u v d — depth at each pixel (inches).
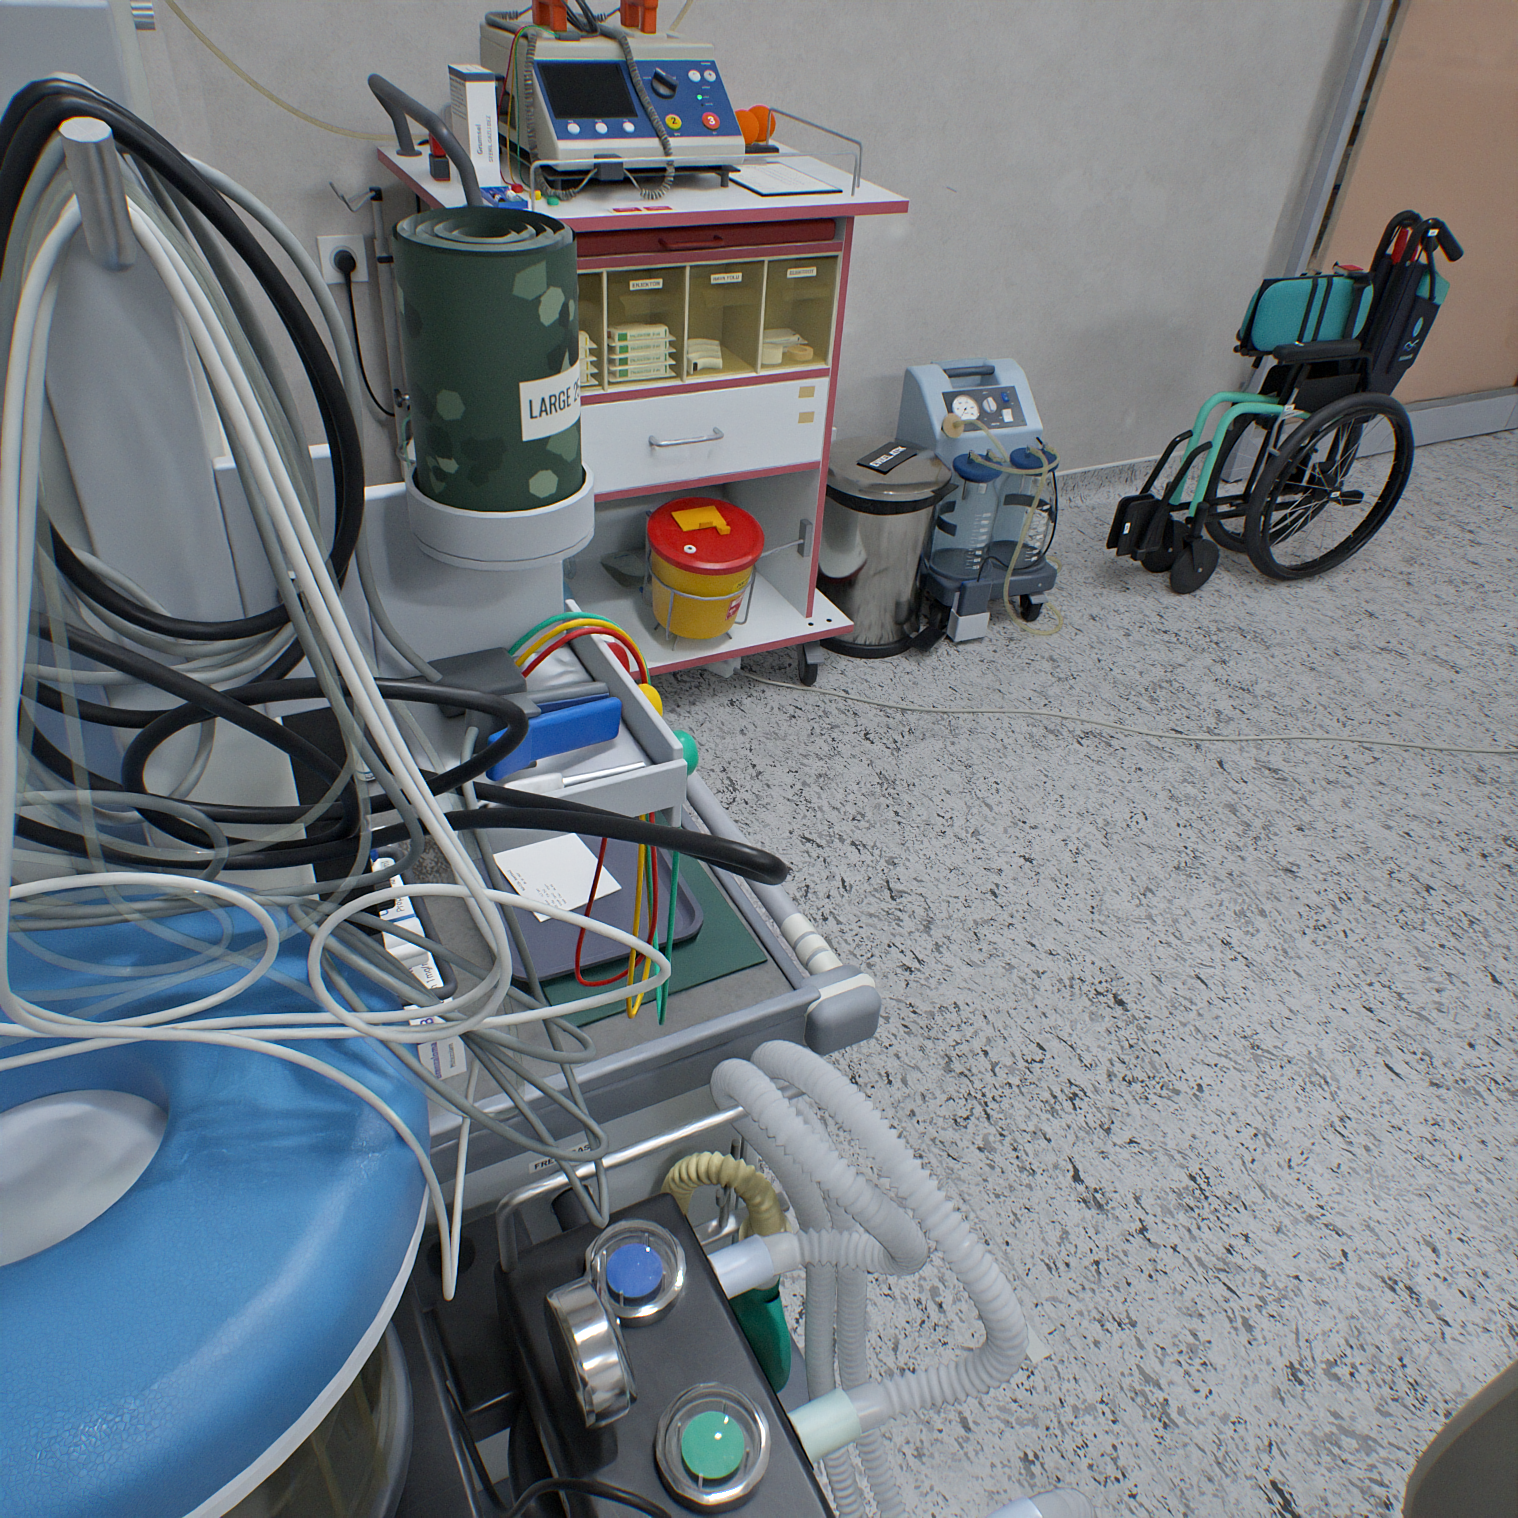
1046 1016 76.08
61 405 15.43
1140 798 94.84
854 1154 67.05
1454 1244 64.98
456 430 15.83
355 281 90.12
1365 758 101.30
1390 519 140.96
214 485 16.88
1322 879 88.44
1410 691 110.41
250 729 13.87
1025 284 118.92
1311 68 120.12
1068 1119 69.88
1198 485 115.93
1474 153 134.60
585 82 75.12
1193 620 118.44
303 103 82.52
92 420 15.69
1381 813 95.32
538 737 17.63
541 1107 32.54
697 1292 28.59
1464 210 139.10
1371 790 97.70
